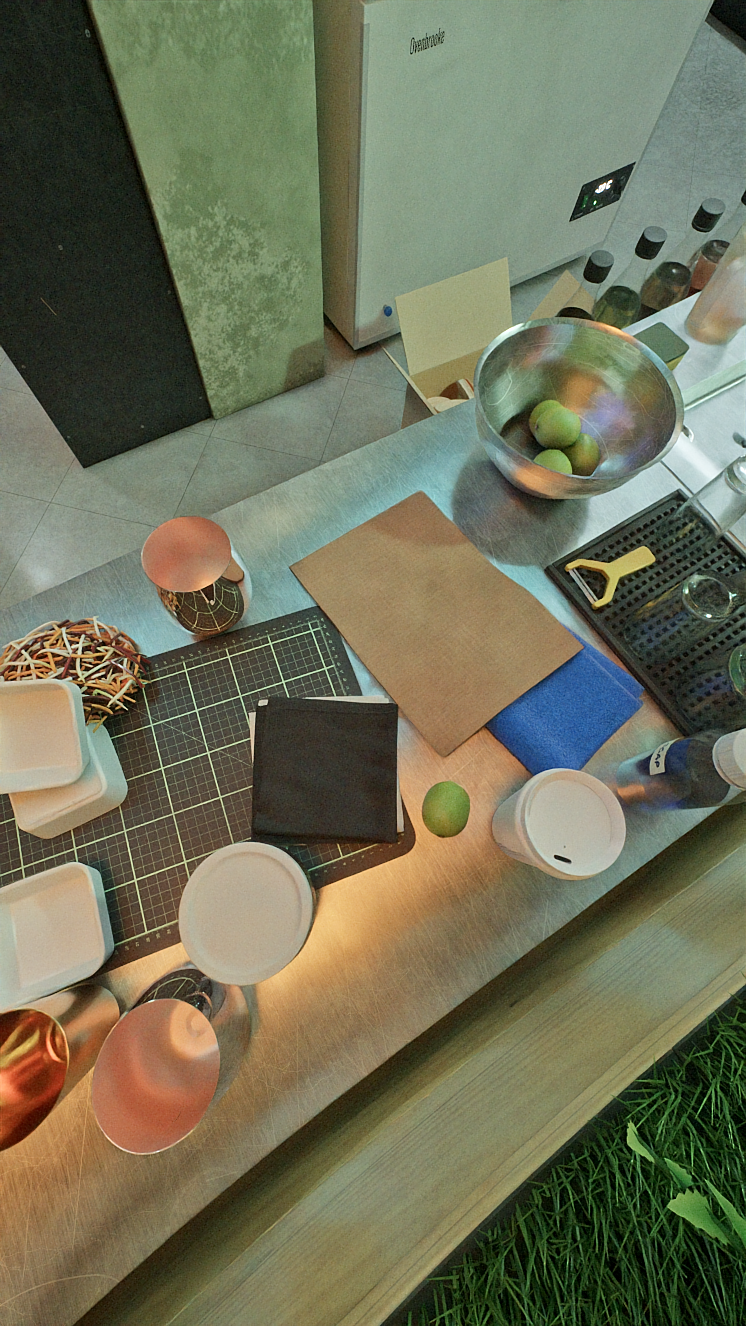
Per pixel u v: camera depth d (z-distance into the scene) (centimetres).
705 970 35.3
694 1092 28.0
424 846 52.6
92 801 48.8
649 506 67.0
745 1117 27.2
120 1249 41.8
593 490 58.8
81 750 46.0
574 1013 39.7
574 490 58.7
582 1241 24.4
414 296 138.5
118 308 134.5
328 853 51.7
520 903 51.3
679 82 254.5
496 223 173.3
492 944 49.9
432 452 69.5
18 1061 41.5
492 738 56.7
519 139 155.2
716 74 257.0
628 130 174.0
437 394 160.0
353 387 185.4
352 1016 47.4
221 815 52.4
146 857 50.7
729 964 34.4
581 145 168.3
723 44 264.4
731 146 240.7
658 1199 25.3
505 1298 25.0
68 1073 35.8
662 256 216.6
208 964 38.6
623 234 220.2
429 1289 25.0
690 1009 30.5
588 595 61.5
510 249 185.1
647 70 162.0
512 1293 23.8
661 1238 25.5
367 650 58.9
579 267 212.6
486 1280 25.2
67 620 55.3
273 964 38.8
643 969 39.7
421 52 126.1
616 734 57.6
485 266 142.6
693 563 64.6
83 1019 39.4
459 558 63.5
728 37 266.2
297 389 183.8
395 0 116.9
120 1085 40.7
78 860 50.3
